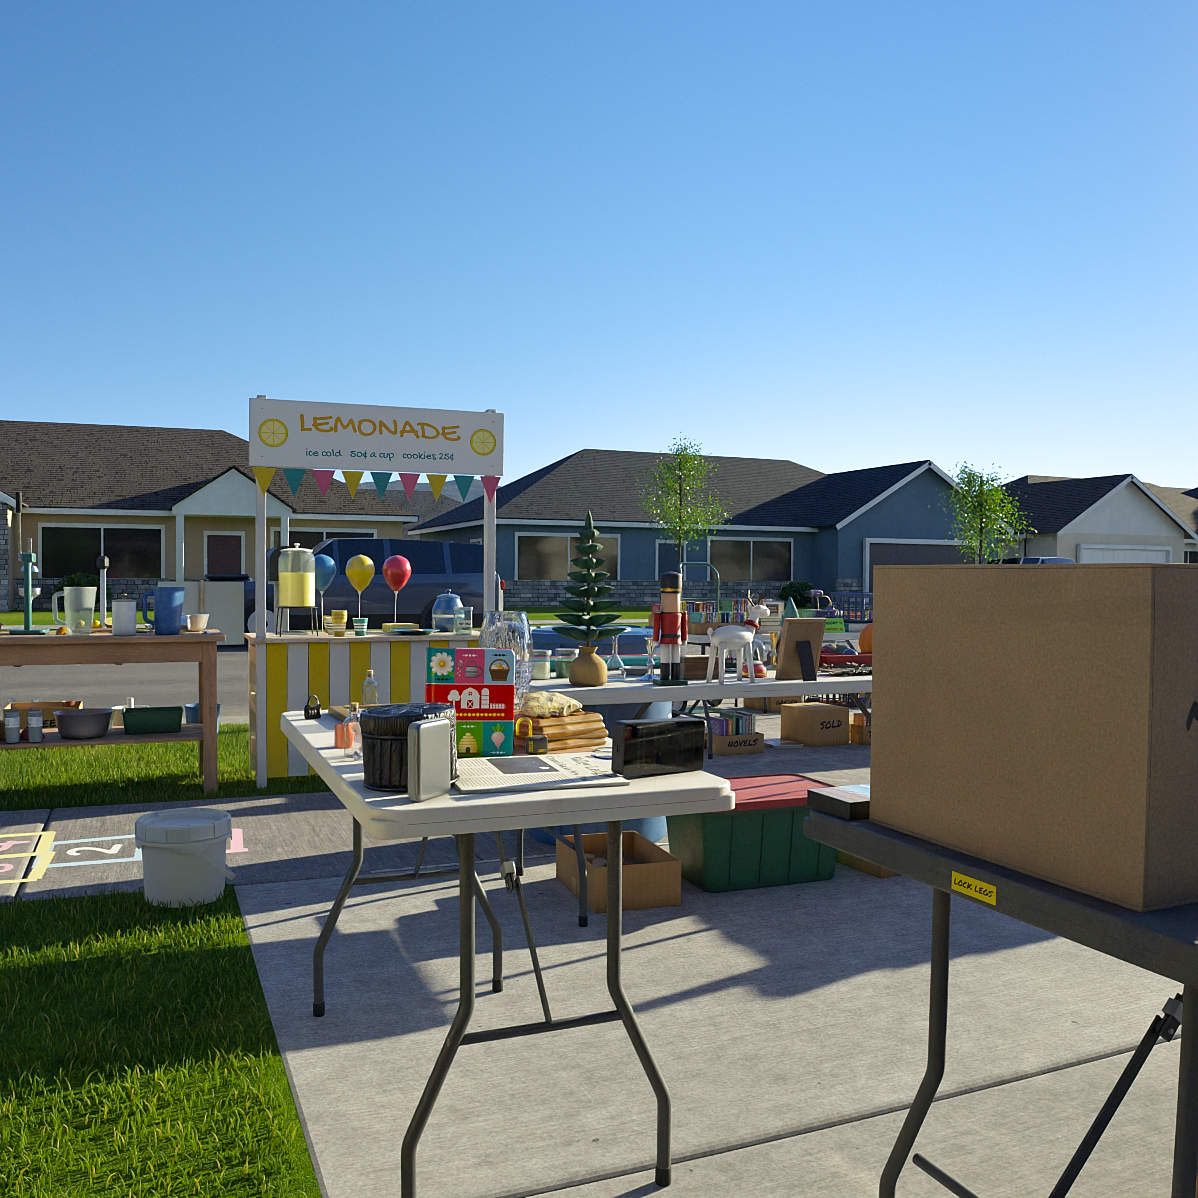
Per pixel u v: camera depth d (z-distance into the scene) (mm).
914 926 3308
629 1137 2043
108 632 5433
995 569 1277
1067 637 1174
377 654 5605
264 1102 2128
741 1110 2150
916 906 3512
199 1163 1891
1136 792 1088
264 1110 2128
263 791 5259
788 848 3746
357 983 2820
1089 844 1144
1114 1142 1998
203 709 5248
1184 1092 1119
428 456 5662
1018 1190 1843
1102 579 1129
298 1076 2279
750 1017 2618
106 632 5431
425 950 3081
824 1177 1898
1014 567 1248
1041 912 1161
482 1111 2141
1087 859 1146
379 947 3101
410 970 2921
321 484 5457
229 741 6867
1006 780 1260
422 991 2772
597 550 3371
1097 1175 1884
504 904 3527
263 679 5383
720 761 6307
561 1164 1944
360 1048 2425
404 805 1595
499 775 1805
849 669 3739
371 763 1706
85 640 5007
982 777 1297
